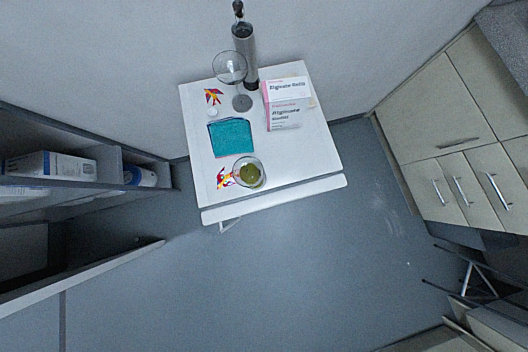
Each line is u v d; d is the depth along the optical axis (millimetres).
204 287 1169
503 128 681
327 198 1335
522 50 579
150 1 359
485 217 817
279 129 531
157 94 614
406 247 1269
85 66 452
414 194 1188
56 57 413
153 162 1217
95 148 821
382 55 744
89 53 424
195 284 1172
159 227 1248
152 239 1228
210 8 400
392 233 1289
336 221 1297
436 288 1212
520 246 1058
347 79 855
